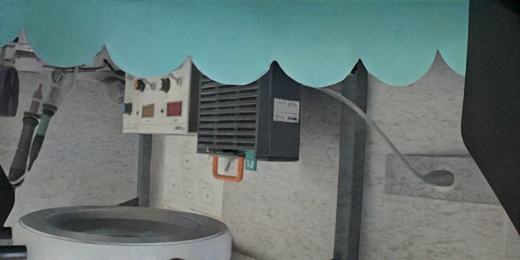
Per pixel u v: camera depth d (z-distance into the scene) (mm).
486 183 531
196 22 214
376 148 724
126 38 201
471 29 67
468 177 552
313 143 837
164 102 758
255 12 217
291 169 879
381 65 194
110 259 248
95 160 1272
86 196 1254
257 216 951
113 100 1096
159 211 385
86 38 189
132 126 858
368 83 744
